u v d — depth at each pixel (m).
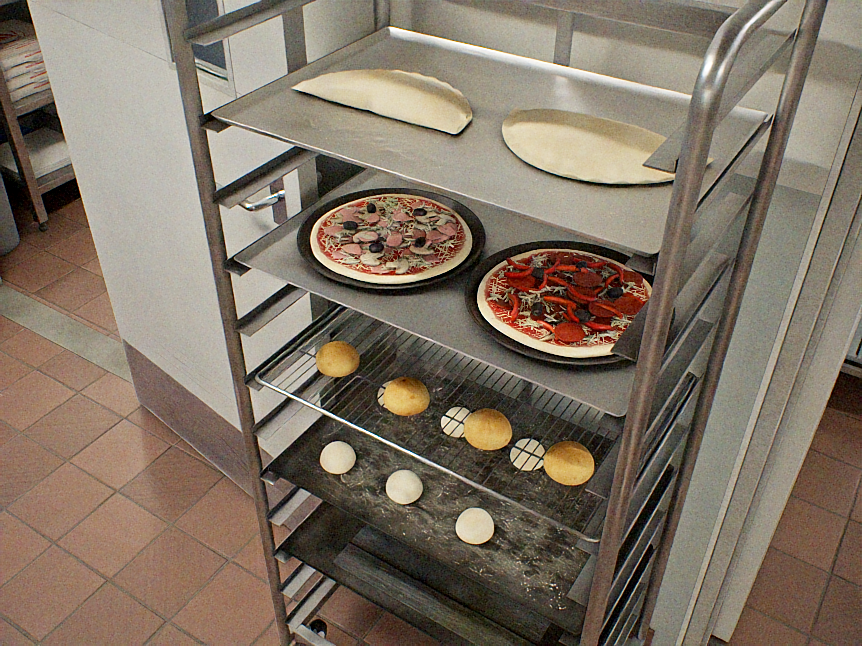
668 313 0.848
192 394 2.259
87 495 2.320
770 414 1.431
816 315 1.297
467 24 1.360
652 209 0.931
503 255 1.242
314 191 1.501
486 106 1.144
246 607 2.049
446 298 1.175
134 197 1.950
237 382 1.364
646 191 0.963
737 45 0.708
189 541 2.201
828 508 2.298
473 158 1.025
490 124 1.100
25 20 3.677
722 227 1.116
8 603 2.054
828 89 1.117
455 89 1.170
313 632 1.829
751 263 1.231
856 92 1.101
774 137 1.111
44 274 3.150
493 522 1.425
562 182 0.979
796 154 1.184
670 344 1.083
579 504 1.457
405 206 1.348
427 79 1.172
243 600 2.064
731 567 1.733
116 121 1.837
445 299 1.173
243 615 2.032
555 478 1.190
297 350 1.422
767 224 1.260
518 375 1.031
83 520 2.255
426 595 1.566
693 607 1.787
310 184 1.487
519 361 1.070
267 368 1.388
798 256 1.259
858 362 2.555
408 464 1.527
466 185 0.972
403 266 1.202
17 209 3.519
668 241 0.800
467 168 1.005
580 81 1.212
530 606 1.299
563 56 1.224
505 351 1.085
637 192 0.961
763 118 1.098
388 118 1.113
